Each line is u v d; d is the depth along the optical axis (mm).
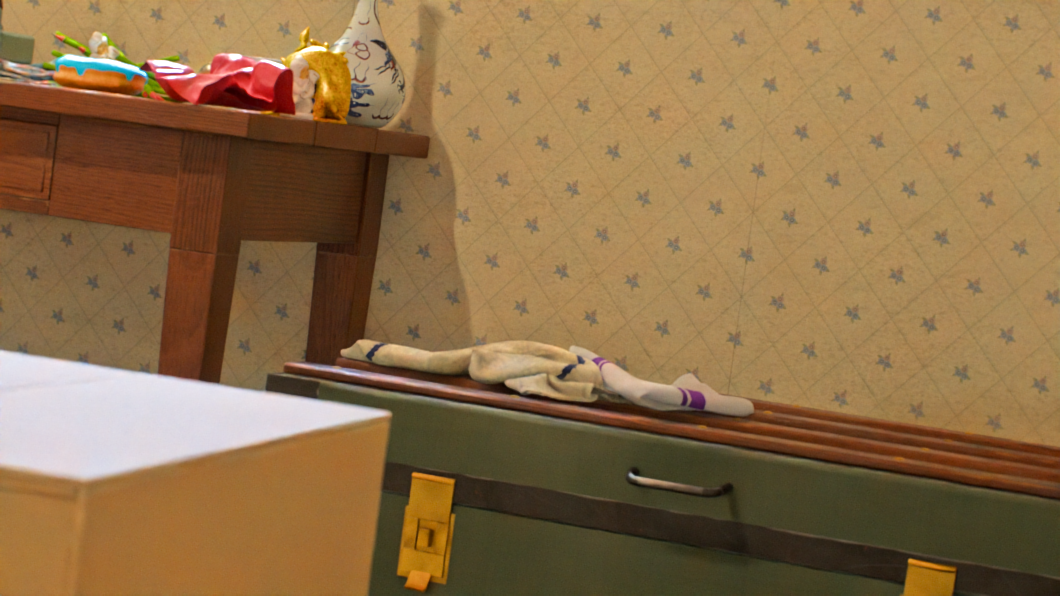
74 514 1003
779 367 2920
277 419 1286
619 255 2981
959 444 2506
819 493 2256
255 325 3140
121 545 1043
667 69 2957
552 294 3010
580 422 2354
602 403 2485
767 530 2271
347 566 1350
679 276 2958
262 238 2731
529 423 2346
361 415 1354
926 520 2225
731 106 2933
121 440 1129
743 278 2932
